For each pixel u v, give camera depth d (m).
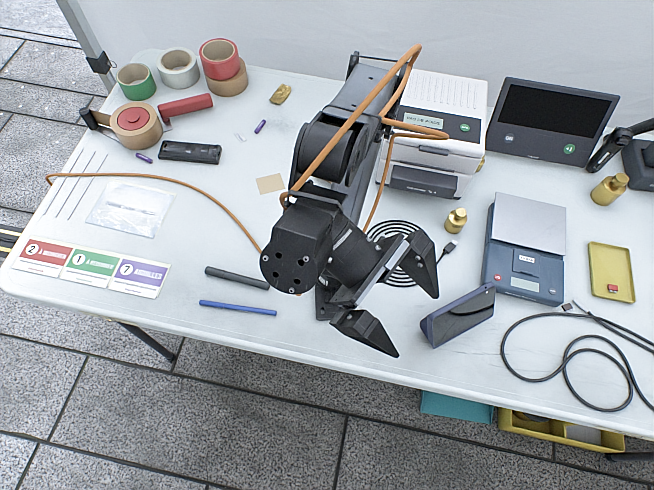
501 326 0.839
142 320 0.826
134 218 0.926
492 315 0.842
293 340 0.815
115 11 1.239
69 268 0.868
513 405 0.776
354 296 0.448
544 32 1.039
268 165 1.005
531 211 0.919
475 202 0.973
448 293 0.868
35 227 0.912
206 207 0.947
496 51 1.108
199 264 0.883
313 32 1.166
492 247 0.884
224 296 0.852
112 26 1.290
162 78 1.100
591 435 1.426
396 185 0.907
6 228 1.737
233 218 0.929
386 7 1.062
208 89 1.114
